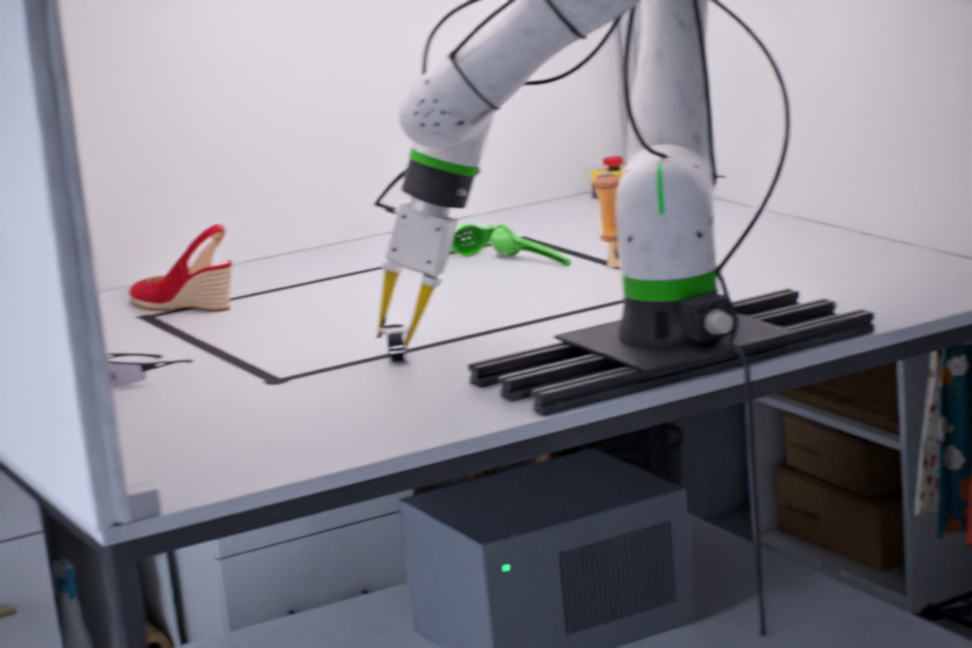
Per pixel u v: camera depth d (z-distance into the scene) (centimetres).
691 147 319.0
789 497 470.7
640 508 382.5
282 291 376.4
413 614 400.2
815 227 386.3
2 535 419.2
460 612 381.6
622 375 297.5
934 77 353.1
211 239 368.8
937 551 432.4
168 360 338.8
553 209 421.5
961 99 348.3
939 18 348.8
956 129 351.0
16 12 249.8
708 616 395.2
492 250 392.0
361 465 279.6
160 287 369.2
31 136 254.2
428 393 308.2
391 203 413.8
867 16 365.2
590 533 378.4
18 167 261.8
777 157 397.1
